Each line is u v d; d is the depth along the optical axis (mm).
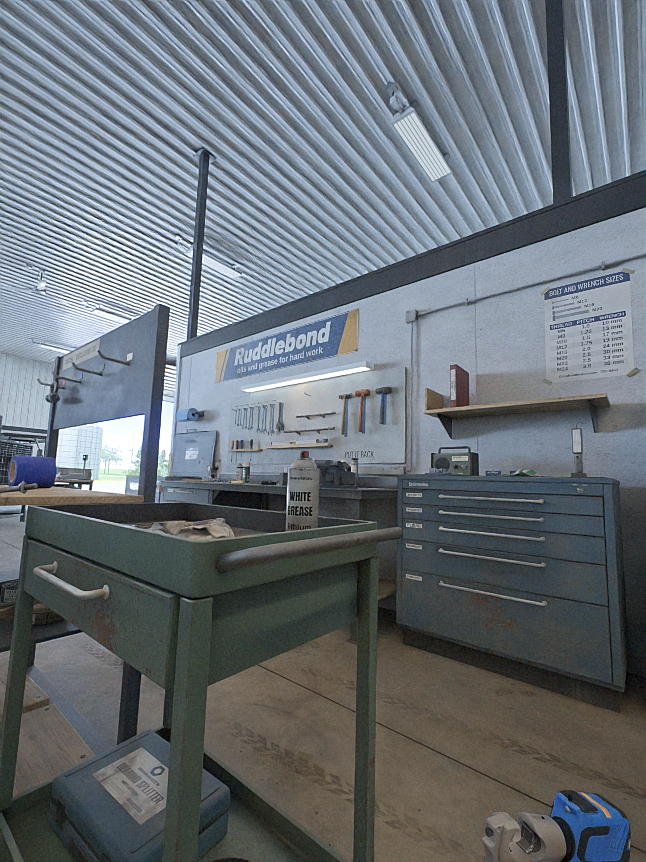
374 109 4939
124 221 7275
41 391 16366
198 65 4480
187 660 469
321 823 1084
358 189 6292
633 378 2183
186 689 464
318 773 1270
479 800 1182
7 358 15523
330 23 4005
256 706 1633
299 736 1450
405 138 5098
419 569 2252
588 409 2301
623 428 2187
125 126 5290
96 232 7604
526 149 5448
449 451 2809
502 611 1953
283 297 10095
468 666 2058
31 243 8072
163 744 1008
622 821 822
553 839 759
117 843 733
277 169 5941
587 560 1755
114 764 932
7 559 4212
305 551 514
